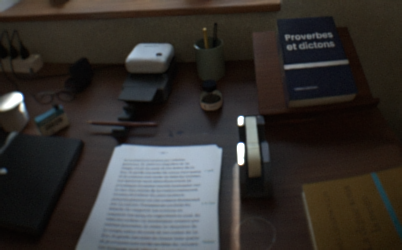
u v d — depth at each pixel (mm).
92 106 643
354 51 702
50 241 307
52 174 411
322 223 325
